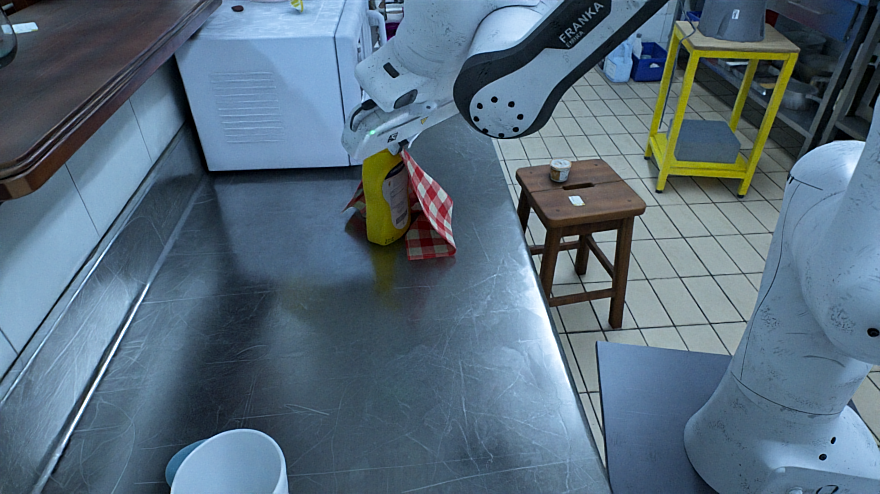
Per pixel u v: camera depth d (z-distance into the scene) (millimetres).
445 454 592
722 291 2066
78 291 653
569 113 3390
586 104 3502
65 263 657
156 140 916
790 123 2778
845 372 513
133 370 688
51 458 585
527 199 1823
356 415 633
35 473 563
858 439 598
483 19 576
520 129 541
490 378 675
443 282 820
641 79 3800
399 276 832
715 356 811
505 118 528
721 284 2096
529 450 595
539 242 2318
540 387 664
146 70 673
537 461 585
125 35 719
